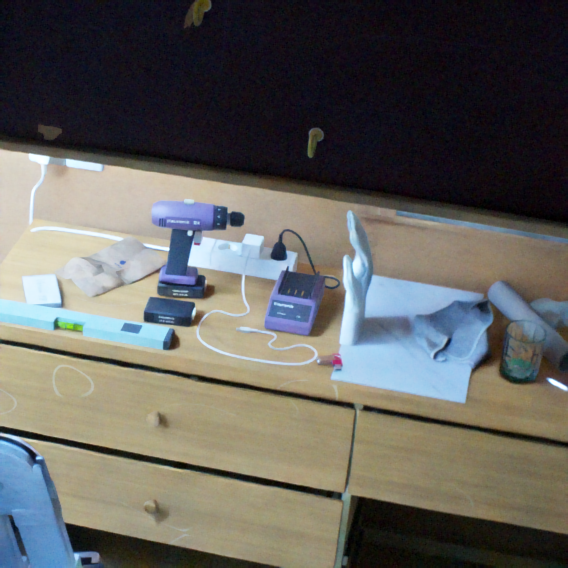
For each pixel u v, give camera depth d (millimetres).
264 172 712
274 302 2913
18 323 2918
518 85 648
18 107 736
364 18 656
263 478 3223
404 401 2719
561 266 2972
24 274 3082
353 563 3306
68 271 3083
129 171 3183
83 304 2985
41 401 2994
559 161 660
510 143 664
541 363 2807
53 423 3014
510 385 2745
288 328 2890
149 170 726
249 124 702
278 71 683
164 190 3180
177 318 2907
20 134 744
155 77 704
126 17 693
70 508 3120
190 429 2912
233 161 714
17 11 709
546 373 2778
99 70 712
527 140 660
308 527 2947
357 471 2838
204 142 714
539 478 2714
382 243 3079
